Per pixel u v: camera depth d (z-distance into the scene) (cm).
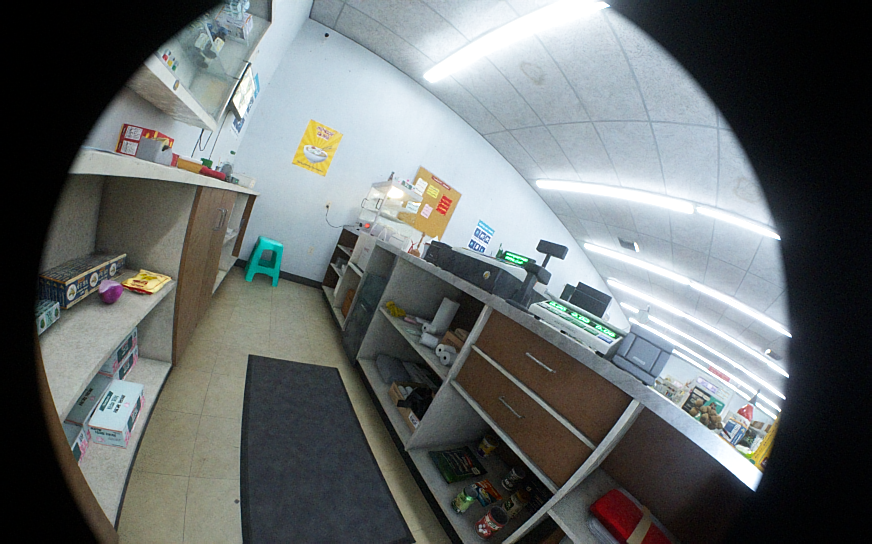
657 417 76.8
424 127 278.2
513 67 161.9
